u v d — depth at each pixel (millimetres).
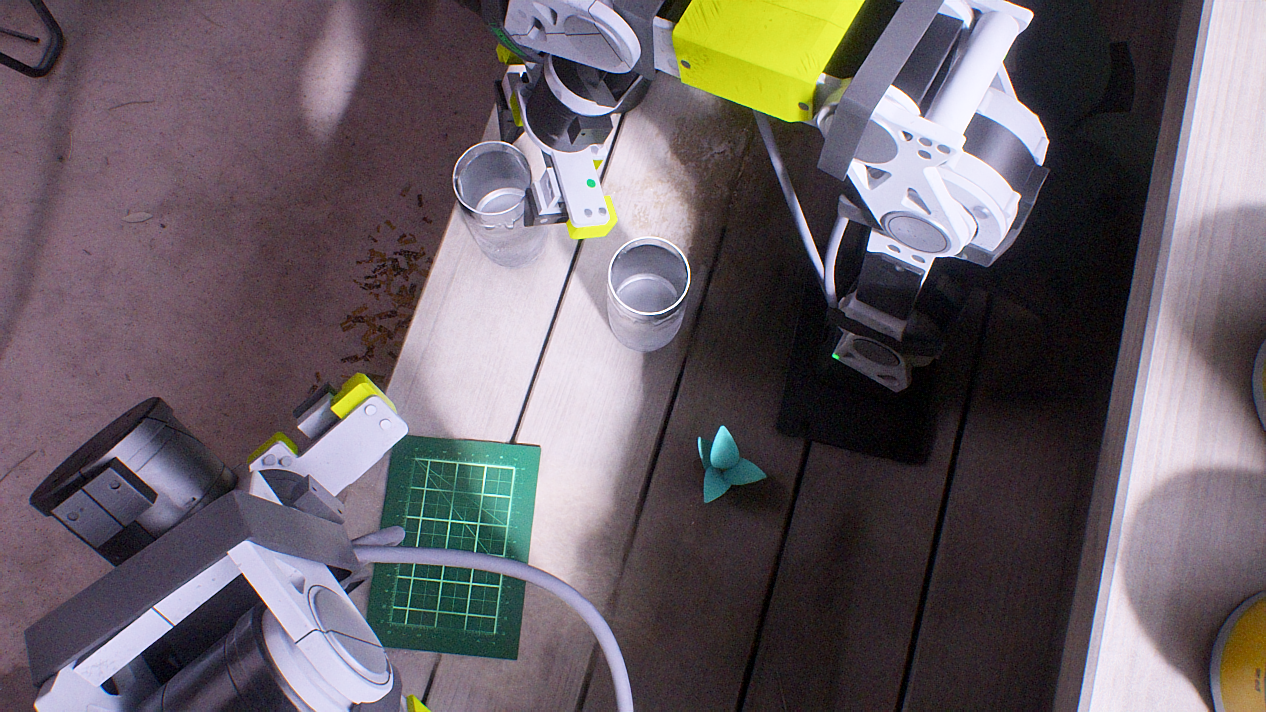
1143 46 812
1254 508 356
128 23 1813
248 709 254
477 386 740
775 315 753
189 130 1757
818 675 686
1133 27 817
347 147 1747
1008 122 398
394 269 1687
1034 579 702
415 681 686
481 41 1801
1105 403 712
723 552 708
